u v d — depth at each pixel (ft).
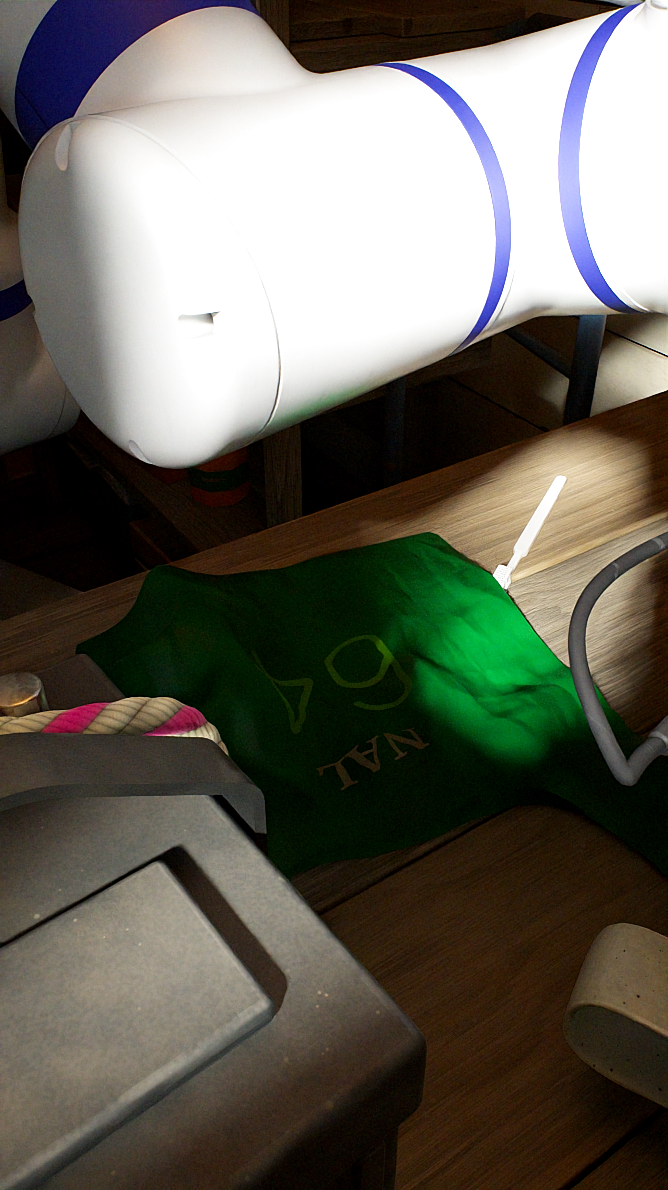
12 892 0.826
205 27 0.964
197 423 0.913
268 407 0.939
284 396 0.945
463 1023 1.439
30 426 2.967
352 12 3.703
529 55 1.129
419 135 0.989
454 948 1.536
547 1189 1.266
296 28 3.522
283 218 0.874
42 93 1.001
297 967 0.771
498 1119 1.332
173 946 0.755
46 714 0.889
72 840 0.869
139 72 0.951
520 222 1.080
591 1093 1.361
